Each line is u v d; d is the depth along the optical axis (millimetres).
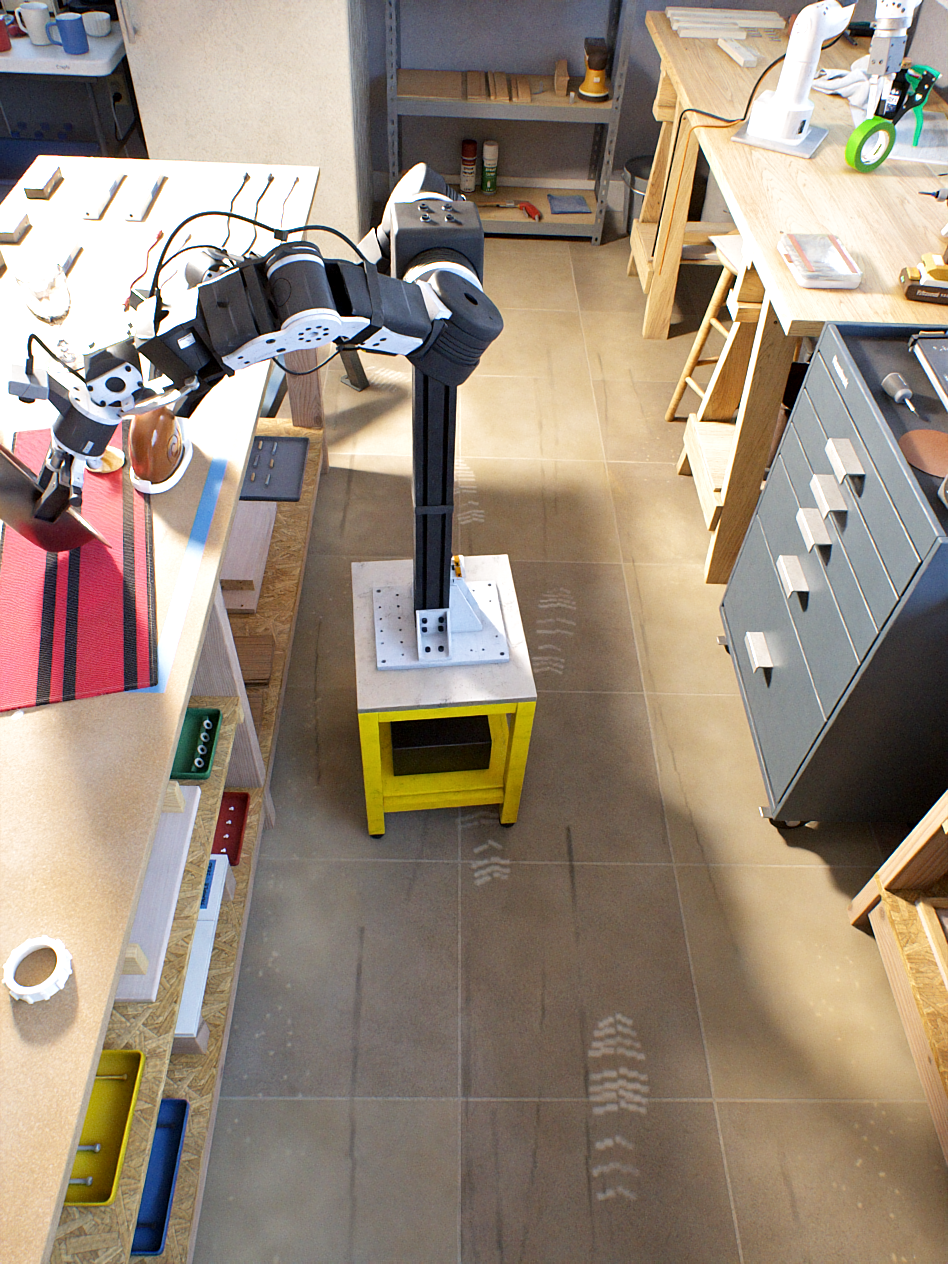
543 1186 1490
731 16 2976
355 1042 1628
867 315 1735
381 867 1856
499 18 3435
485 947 1754
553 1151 1525
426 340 985
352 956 1731
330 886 1824
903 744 1625
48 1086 783
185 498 1301
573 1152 1525
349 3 2765
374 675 1590
